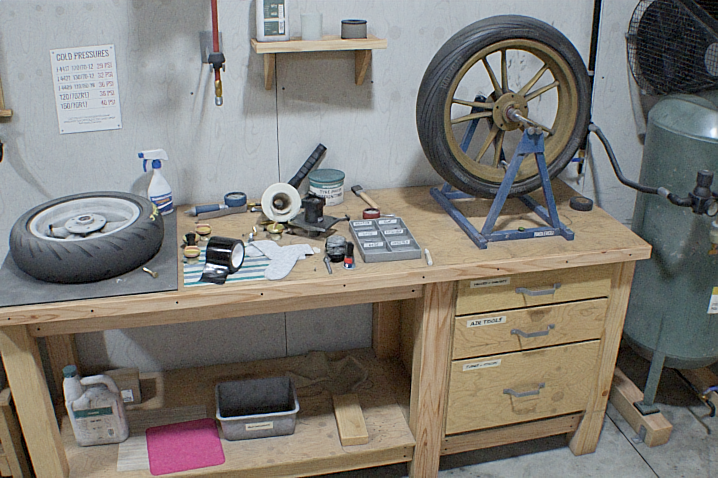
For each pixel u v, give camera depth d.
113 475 2.205
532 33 2.106
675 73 2.338
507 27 2.083
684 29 2.291
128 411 2.501
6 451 2.279
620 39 2.605
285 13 2.193
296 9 2.303
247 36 2.304
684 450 2.613
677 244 2.437
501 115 2.222
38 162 2.313
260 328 2.778
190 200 2.498
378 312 2.753
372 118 2.524
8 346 1.904
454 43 2.096
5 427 2.239
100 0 2.145
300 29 2.334
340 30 2.366
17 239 1.942
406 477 2.526
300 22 2.324
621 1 2.540
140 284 1.944
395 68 2.465
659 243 2.493
